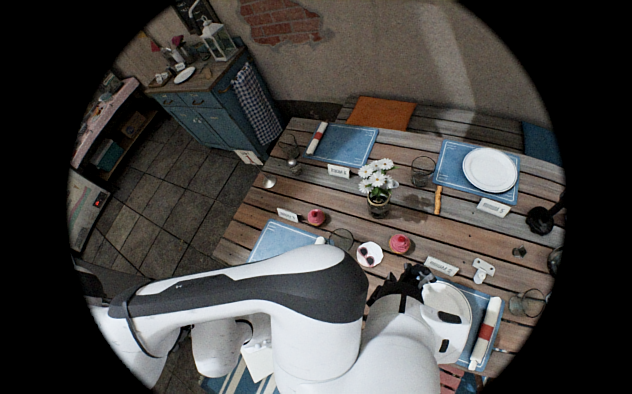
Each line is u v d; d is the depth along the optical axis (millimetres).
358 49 1168
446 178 751
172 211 2115
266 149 1968
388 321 238
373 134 919
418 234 705
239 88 1426
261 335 681
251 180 1999
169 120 2964
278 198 912
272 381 1243
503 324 525
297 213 856
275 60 1465
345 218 794
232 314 180
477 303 566
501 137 1065
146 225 2142
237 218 923
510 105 1043
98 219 2484
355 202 811
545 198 627
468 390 955
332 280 180
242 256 838
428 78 1149
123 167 2809
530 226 597
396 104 1296
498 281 577
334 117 1773
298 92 1674
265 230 855
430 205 731
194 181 2213
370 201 673
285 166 978
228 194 2001
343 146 933
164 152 2627
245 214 921
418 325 229
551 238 570
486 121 1130
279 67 1512
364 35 1079
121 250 2099
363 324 631
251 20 1226
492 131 1094
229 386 1284
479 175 714
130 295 179
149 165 2606
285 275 186
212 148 2366
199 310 174
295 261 198
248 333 572
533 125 1002
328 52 1259
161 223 2088
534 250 577
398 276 664
